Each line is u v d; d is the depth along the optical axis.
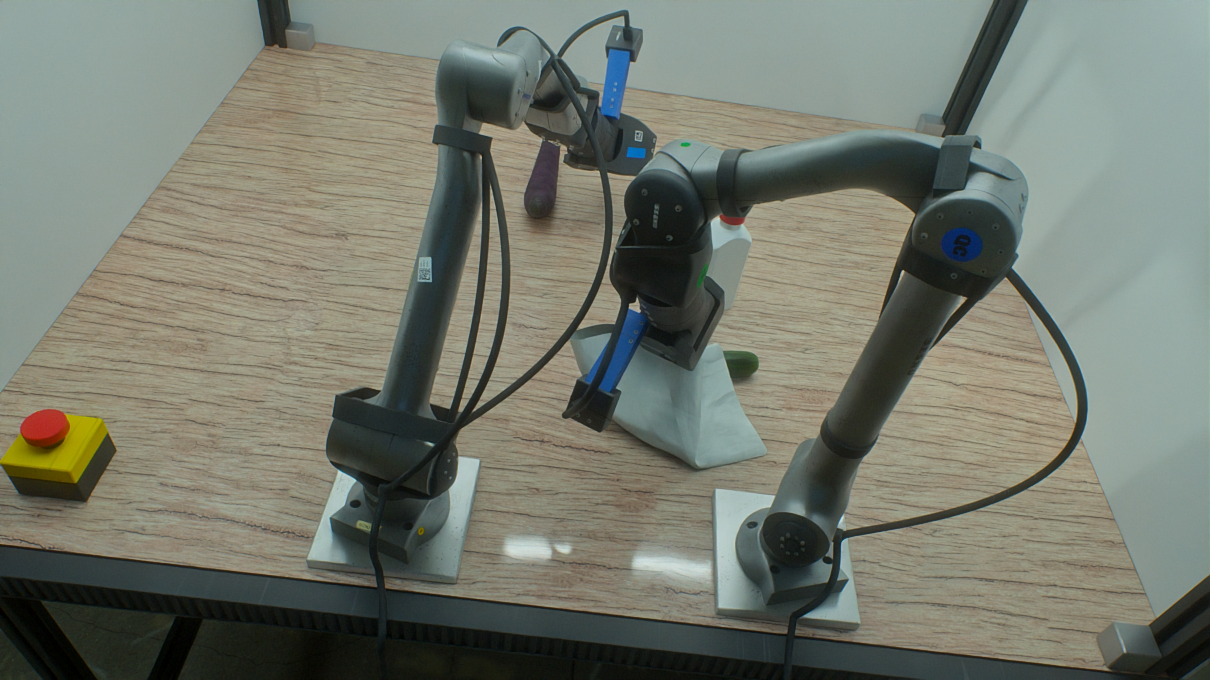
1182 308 0.958
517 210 1.302
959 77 1.554
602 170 0.803
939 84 1.568
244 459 0.931
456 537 0.882
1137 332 1.030
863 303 1.252
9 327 0.952
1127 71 1.118
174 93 1.247
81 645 1.617
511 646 0.862
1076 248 1.182
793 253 1.314
